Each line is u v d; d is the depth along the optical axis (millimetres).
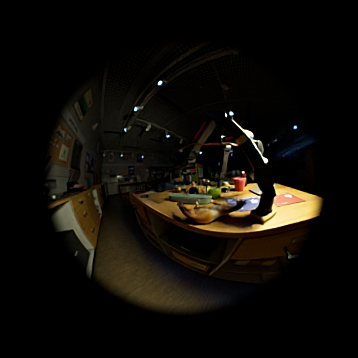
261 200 105
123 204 2040
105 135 1520
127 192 4072
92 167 1034
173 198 389
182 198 364
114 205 1706
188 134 3931
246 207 185
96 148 1182
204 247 279
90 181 860
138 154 5452
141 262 222
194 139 308
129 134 2602
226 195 394
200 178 2620
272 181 72
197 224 180
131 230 824
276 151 1738
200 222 172
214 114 181
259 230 56
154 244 578
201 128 265
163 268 225
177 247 305
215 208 184
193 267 232
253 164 127
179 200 372
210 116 197
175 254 372
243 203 155
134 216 1402
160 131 3269
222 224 152
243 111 1219
